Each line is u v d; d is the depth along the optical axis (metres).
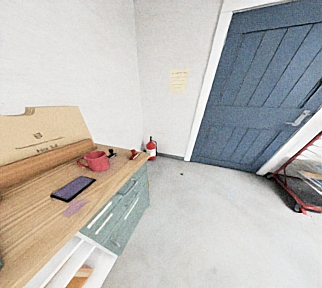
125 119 1.298
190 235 0.832
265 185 1.352
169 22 0.968
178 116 1.458
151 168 1.641
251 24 0.827
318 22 0.735
